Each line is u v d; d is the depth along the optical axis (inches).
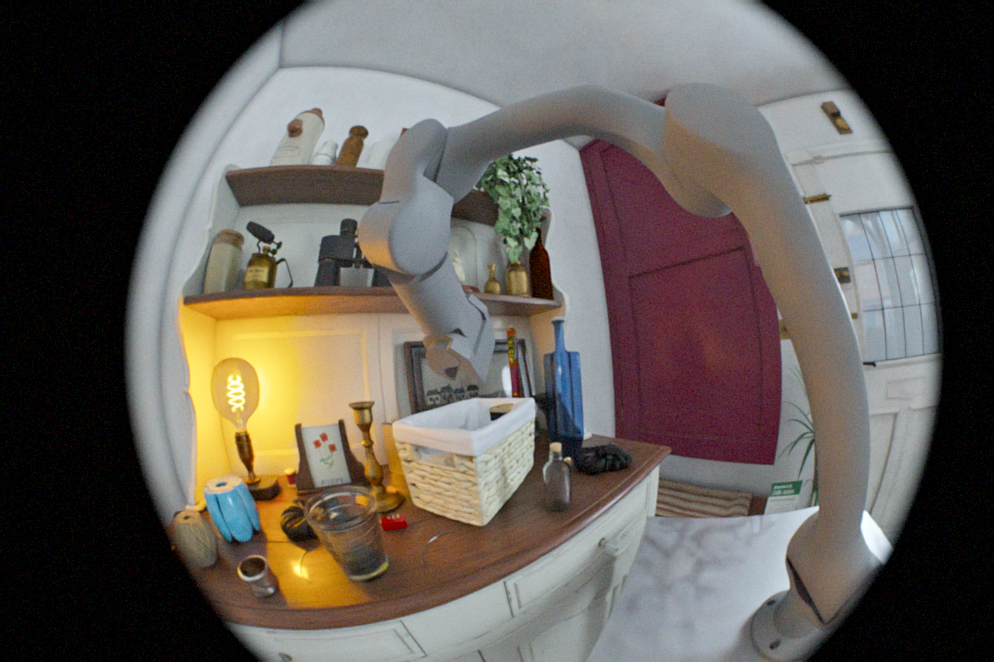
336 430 12.91
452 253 24.38
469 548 8.85
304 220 14.09
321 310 14.68
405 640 4.60
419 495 11.98
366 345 18.28
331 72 11.41
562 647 10.22
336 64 11.03
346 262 14.49
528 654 8.26
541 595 9.60
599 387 40.40
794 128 14.12
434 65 19.22
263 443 11.06
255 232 8.86
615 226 40.31
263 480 8.67
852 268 13.77
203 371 6.49
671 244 32.71
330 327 16.21
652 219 34.66
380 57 13.94
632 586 7.98
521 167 22.84
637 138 4.47
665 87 23.39
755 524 8.63
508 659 7.21
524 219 21.69
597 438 23.50
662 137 4.24
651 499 17.59
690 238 30.00
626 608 6.64
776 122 16.75
